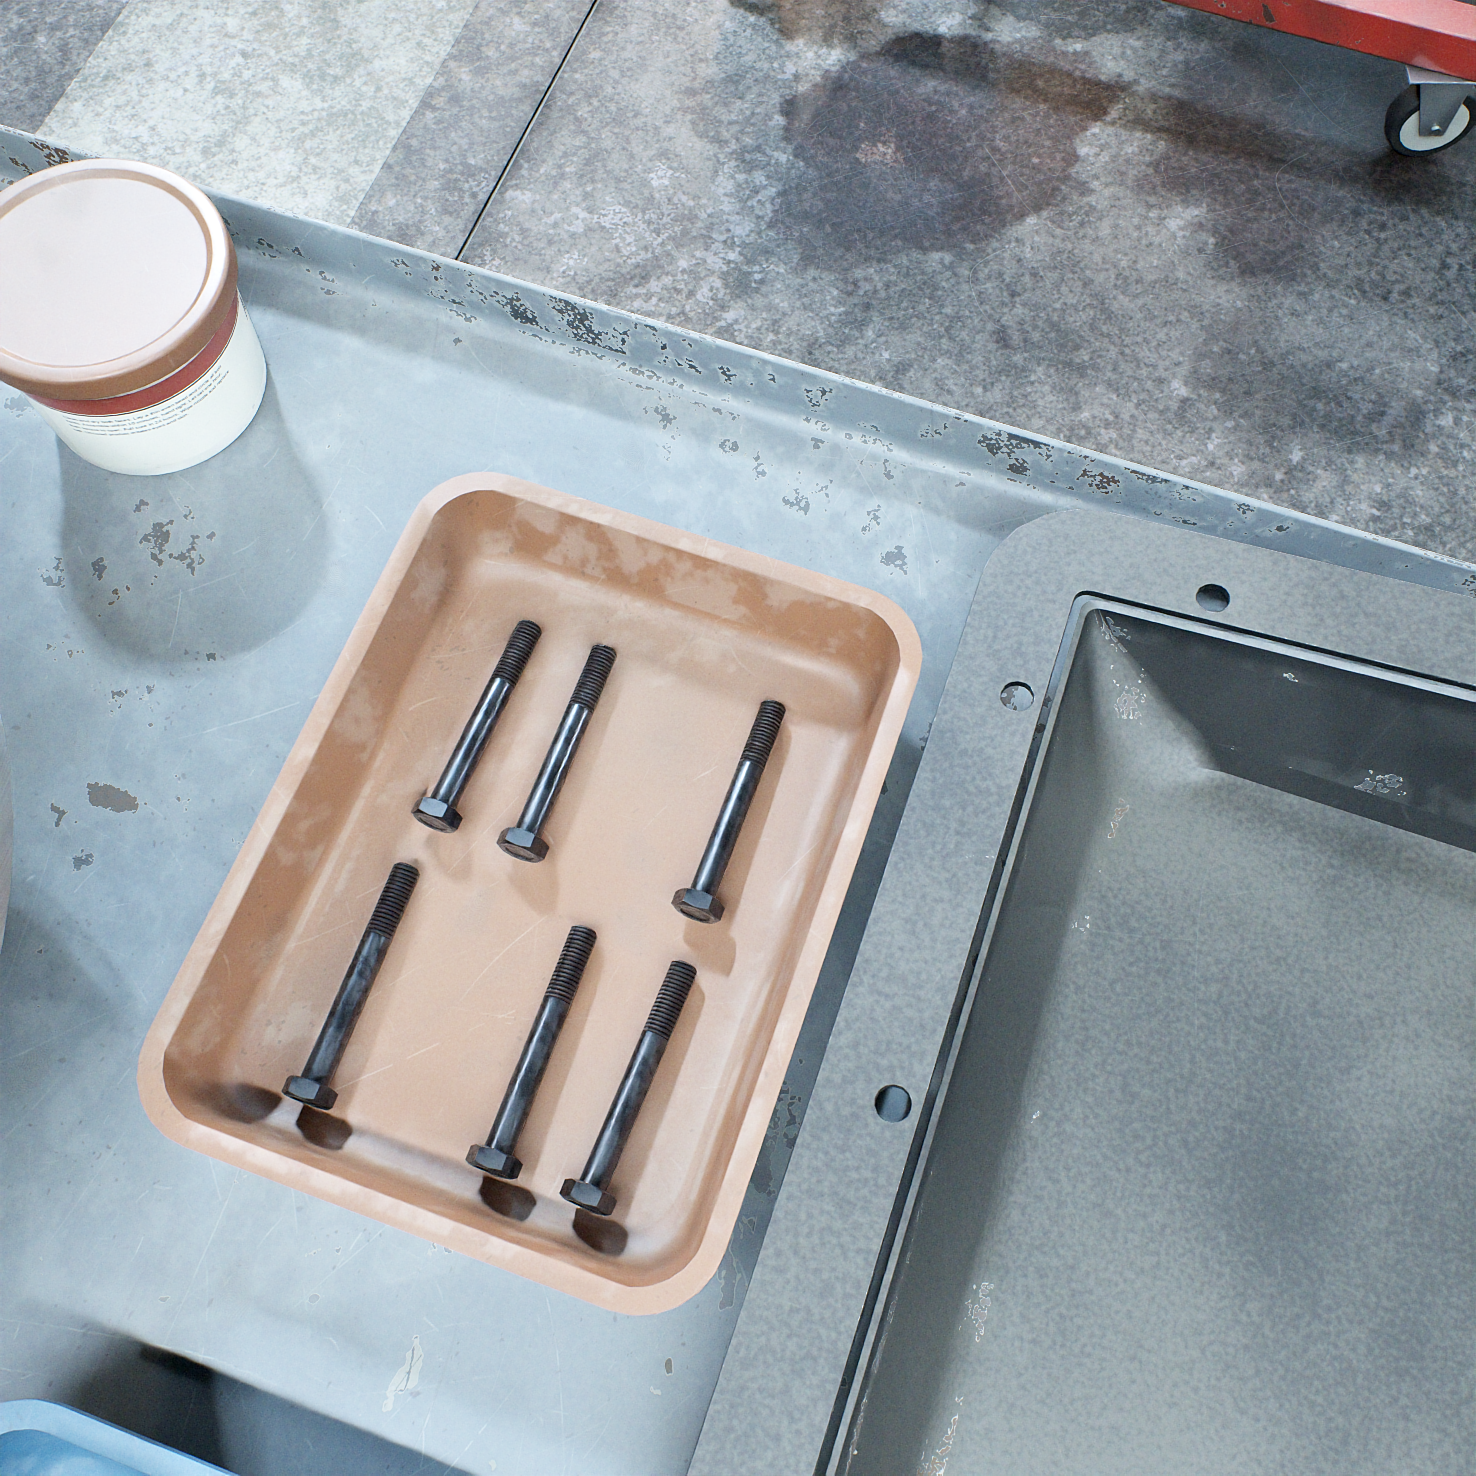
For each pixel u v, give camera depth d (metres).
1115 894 0.417
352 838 0.419
